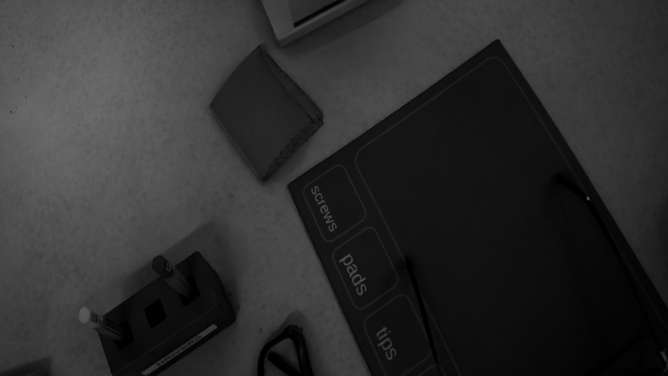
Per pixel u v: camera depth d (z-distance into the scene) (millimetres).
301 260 412
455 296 370
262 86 461
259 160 443
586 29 424
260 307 405
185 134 479
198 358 401
